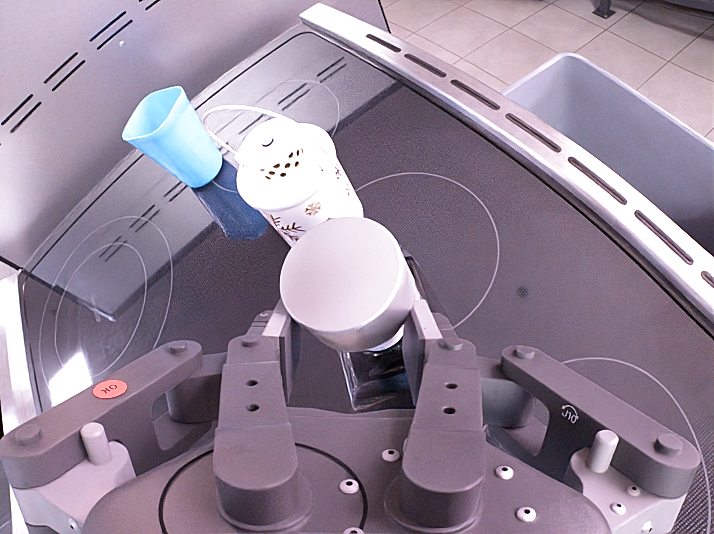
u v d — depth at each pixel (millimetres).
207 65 552
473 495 52
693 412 214
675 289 249
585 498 55
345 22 478
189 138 382
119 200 485
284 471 54
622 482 64
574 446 79
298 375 317
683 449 61
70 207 563
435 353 107
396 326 137
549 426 88
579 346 262
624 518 56
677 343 236
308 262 138
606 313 264
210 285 379
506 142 344
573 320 270
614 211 279
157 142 359
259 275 366
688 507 194
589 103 778
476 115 356
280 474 53
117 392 82
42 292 470
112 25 428
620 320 258
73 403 76
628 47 1453
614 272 273
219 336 353
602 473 68
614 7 1576
